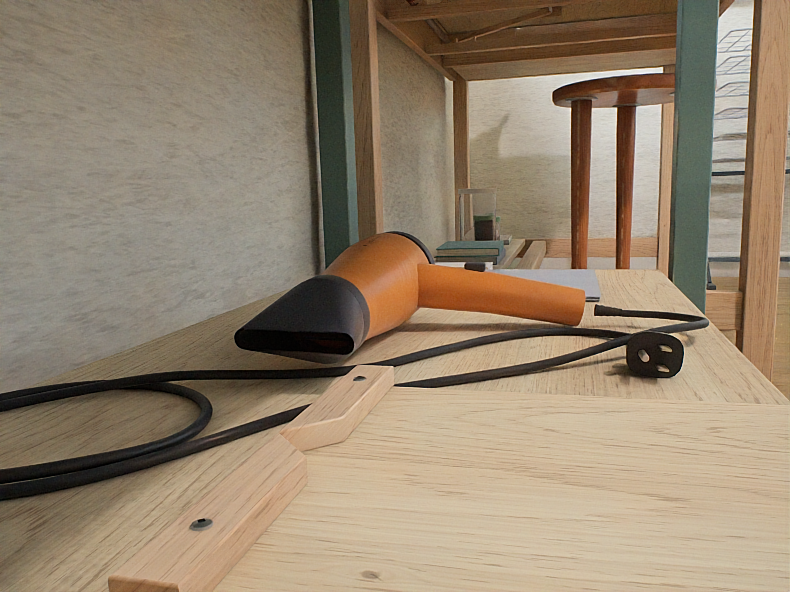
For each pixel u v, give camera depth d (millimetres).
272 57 909
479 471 266
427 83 1874
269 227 906
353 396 329
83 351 562
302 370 444
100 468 296
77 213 554
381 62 1424
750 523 220
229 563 200
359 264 508
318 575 198
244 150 834
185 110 706
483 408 341
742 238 1026
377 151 1139
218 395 418
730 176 2413
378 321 495
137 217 630
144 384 432
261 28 876
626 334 512
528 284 567
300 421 296
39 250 515
